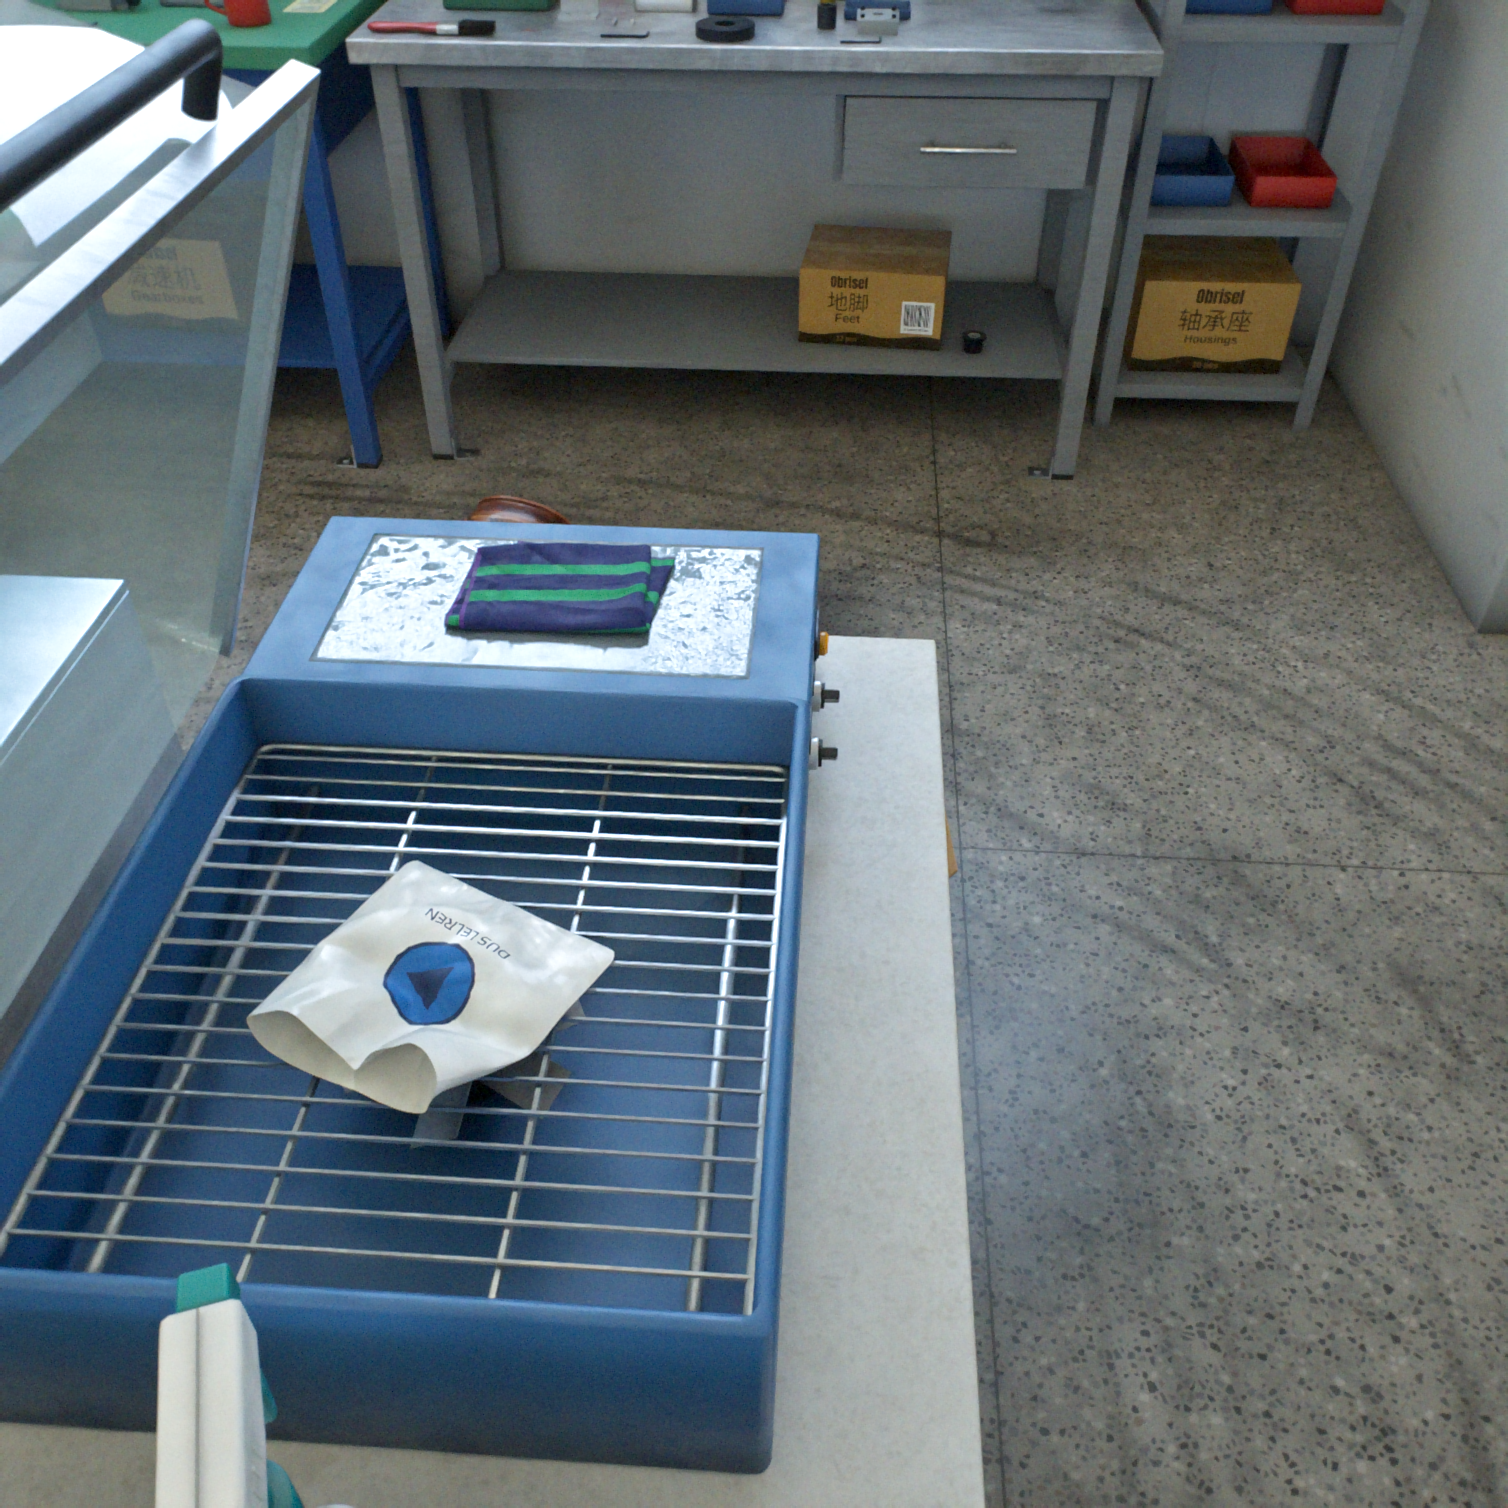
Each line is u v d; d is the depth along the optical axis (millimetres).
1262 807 2157
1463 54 2678
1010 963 1918
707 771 1141
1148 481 2926
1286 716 2327
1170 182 2849
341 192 3355
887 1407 835
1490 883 2032
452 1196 930
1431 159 2798
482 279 3465
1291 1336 1515
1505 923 1972
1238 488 2902
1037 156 2544
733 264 3395
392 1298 718
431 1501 796
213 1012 996
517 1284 882
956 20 2552
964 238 3316
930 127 2525
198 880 1055
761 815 1168
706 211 3320
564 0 2580
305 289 3256
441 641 1173
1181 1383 1476
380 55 2475
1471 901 2005
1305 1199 1641
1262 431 3091
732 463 2992
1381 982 1891
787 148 3216
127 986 954
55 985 877
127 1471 810
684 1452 790
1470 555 2543
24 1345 764
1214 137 3137
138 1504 796
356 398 2875
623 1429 778
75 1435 825
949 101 2495
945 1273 900
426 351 2852
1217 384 3044
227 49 2441
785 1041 841
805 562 1265
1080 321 2714
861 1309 882
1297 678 2407
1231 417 3143
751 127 3193
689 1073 1005
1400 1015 1848
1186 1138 1704
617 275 3317
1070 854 2080
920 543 2744
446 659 1154
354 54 2477
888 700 1354
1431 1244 1598
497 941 959
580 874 1158
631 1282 883
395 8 2632
